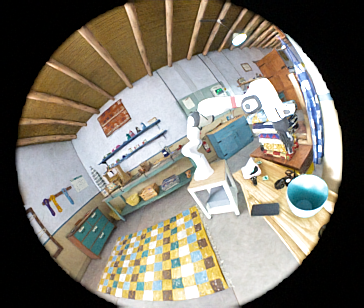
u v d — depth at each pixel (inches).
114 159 93.19
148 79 81.45
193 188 37.30
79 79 33.50
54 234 23.97
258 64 79.57
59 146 64.07
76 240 32.58
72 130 72.94
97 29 14.14
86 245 35.97
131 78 72.79
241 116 78.31
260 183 19.86
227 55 79.66
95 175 92.13
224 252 23.85
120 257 37.08
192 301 10.07
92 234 46.84
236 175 28.69
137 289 16.56
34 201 20.95
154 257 33.08
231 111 93.60
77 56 20.81
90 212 59.18
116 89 74.23
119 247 46.24
